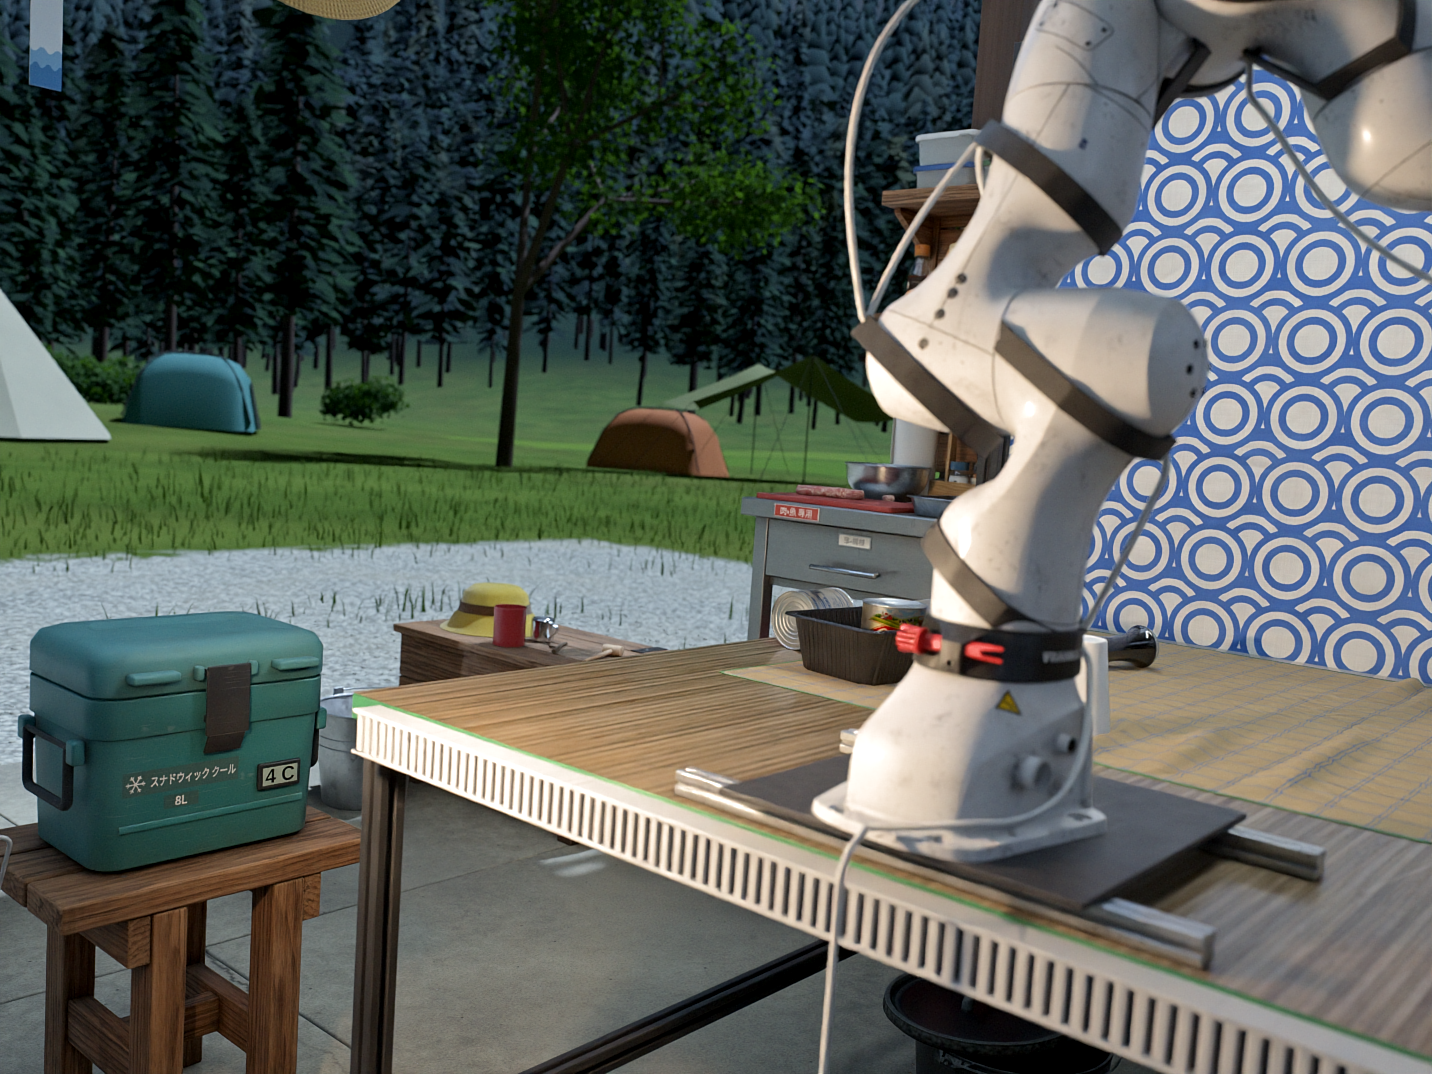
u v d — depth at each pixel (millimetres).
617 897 2651
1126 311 847
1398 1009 701
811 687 1466
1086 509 895
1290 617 1898
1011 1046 1804
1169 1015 706
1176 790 1129
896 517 2564
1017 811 875
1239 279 1936
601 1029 2075
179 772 1589
